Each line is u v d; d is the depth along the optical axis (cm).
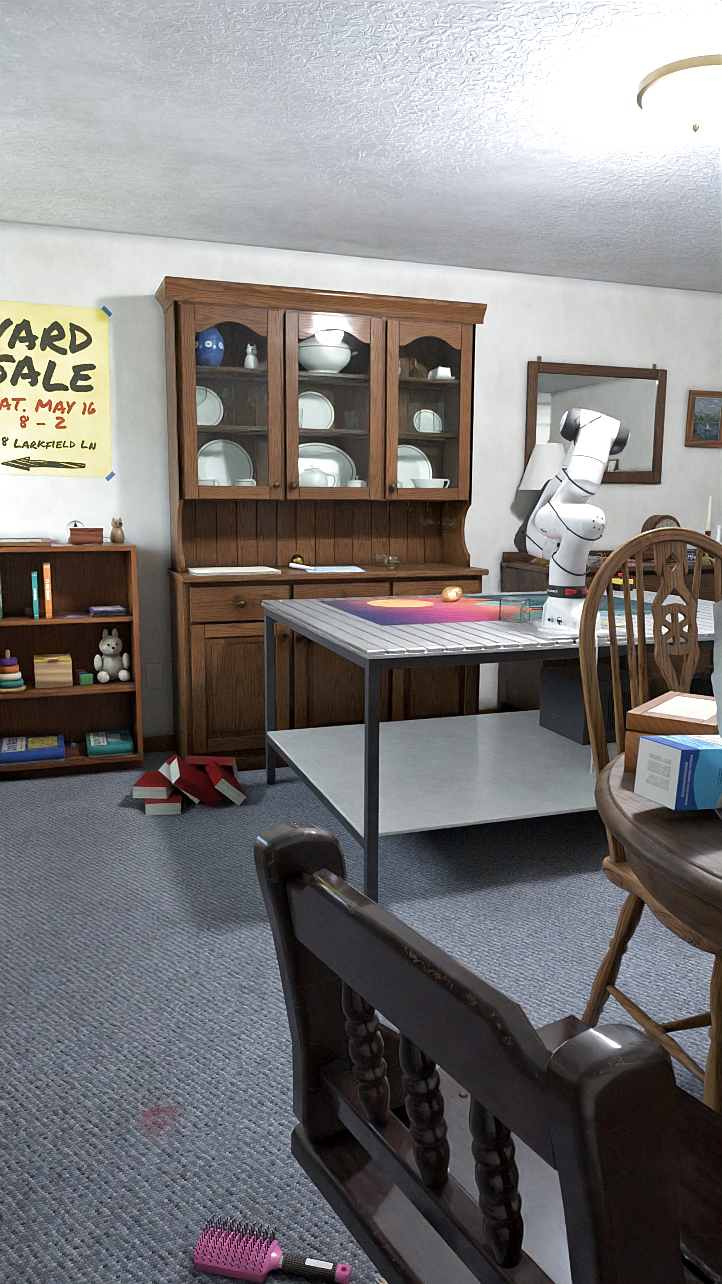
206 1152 163.7
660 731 137.2
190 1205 151.4
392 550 443.9
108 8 207.9
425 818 270.5
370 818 253.5
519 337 453.3
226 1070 187.2
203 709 381.2
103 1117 172.8
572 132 276.4
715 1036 155.5
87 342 386.0
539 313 455.0
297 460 390.0
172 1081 183.5
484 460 456.9
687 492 501.3
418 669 412.5
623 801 127.3
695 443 496.0
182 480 376.9
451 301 401.1
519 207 347.5
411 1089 76.6
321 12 209.0
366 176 315.1
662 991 218.3
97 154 296.3
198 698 379.7
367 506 436.2
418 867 291.0
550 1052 61.5
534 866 292.3
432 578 410.0
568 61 231.7
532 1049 61.4
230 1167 160.0
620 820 121.5
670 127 248.8
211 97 253.7
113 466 397.2
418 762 328.1
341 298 385.3
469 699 423.4
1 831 320.2
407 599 370.7
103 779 380.0
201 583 375.0
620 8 206.6
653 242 393.5
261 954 234.9
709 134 277.3
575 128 273.4
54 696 401.4
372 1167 95.0
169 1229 146.4
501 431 457.7
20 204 347.4
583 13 208.8
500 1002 63.4
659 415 484.7
